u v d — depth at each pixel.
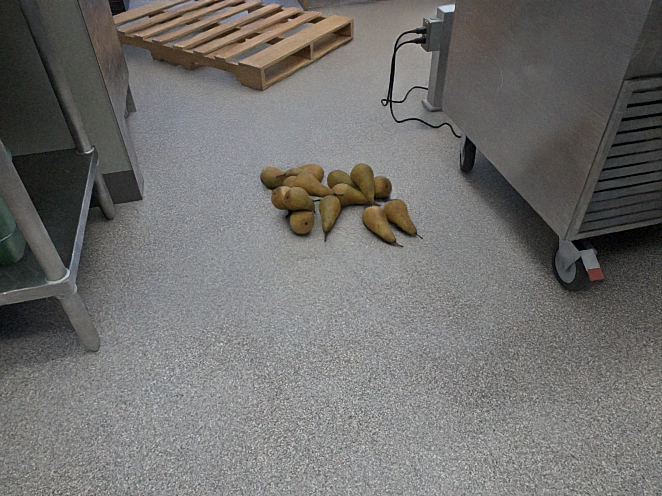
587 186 1.139
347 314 1.322
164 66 2.593
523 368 1.188
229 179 1.804
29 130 1.480
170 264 1.476
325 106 2.225
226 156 1.922
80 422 1.101
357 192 1.650
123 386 1.168
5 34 1.312
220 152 1.945
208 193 1.742
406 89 2.343
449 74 1.694
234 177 1.814
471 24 1.499
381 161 1.879
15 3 1.274
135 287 1.407
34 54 1.358
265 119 2.142
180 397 1.144
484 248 1.507
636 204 1.232
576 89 1.115
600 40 1.022
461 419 1.093
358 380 1.171
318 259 1.482
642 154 1.124
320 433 1.074
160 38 2.584
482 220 1.607
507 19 1.319
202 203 1.699
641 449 1.037
